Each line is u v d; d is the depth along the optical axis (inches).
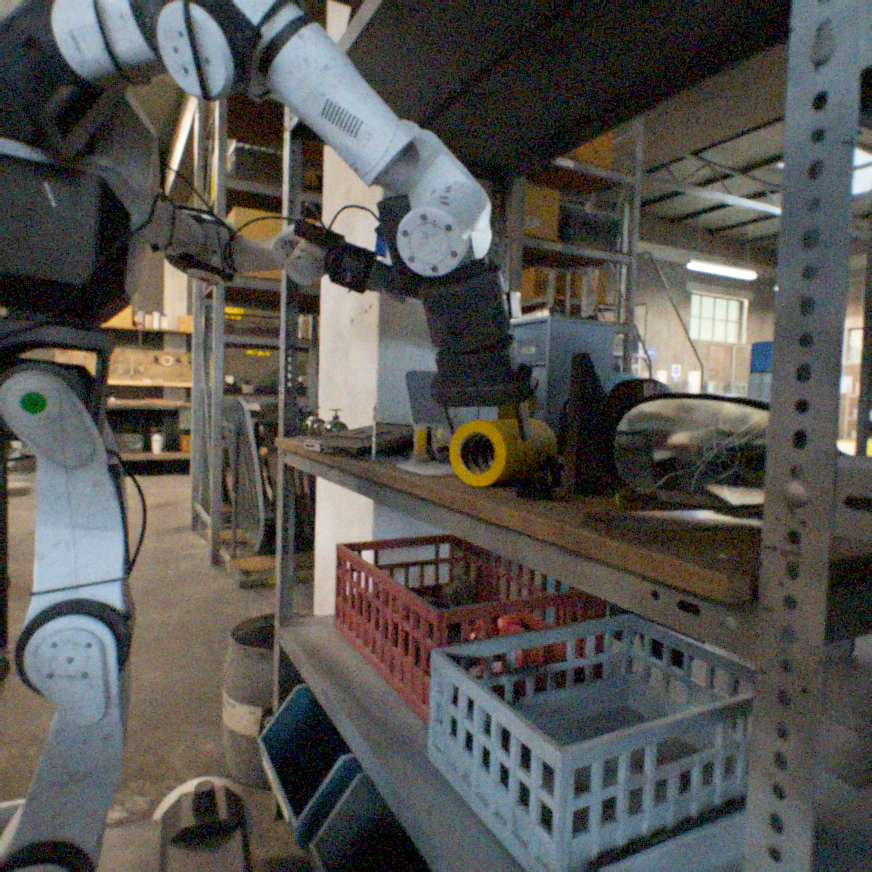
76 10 23.50
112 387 296.78
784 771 14.45
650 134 218.71
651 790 28.58
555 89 48.98
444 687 34.85
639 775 28.52
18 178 30.55
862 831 15.85
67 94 27.08
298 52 21.45
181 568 138.00
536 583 135.21
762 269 510.40
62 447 33.12
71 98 27.51
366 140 22.46
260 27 20.74
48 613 33.91
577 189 177.85
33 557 143.03
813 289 13.91
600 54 43.86
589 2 37.29
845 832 15.80
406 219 22.41
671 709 40.01
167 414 308.55
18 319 32.81
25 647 33.72
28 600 114.42
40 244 31.52
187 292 309.59
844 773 68.05
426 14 39.91
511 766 29.05
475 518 26.82
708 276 481.39
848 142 13.27
